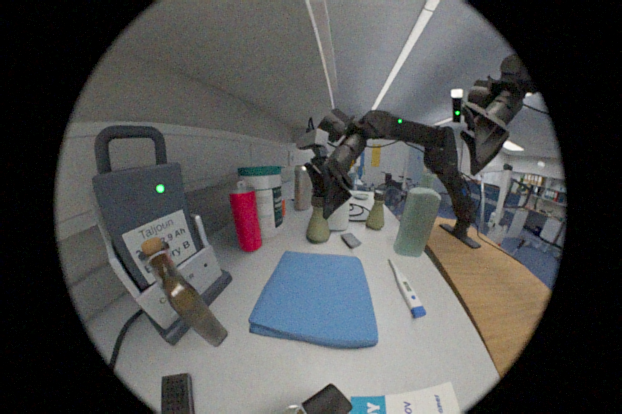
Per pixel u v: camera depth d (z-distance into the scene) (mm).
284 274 193
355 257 235
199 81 196
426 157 315
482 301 120
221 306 137
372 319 119
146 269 73
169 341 65
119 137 51
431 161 297
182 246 118
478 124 121
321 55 177
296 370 79
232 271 203
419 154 3463
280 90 318
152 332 68
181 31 61
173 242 107
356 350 96
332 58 398
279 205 317
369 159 3765
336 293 159
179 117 186
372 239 315
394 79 1416
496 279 144
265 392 56
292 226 381
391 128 246
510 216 1280
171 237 105
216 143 251
